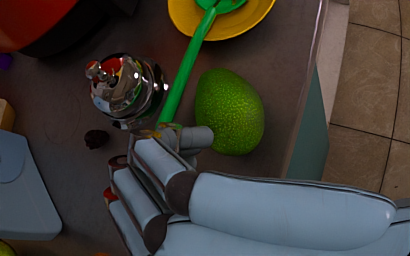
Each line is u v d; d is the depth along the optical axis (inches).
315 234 3.91
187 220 4.68
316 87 19.11
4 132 15.11
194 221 4.52
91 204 13.93
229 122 9.86
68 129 15.51
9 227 10.99
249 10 12.95
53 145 15.70
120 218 6.69
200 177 4.56
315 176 30.82
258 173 11.44
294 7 12.37
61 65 16.88
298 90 11.56
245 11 13.01
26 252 15.01
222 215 4.28
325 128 28.91
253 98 10.25
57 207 14.70
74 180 14.62
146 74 12.91
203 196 4.37
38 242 14.77
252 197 4.23
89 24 15.11
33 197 13.79
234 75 10.88
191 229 4.58
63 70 16.70
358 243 3.74
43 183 15.26
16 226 11.41
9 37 12.98
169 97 12.22
